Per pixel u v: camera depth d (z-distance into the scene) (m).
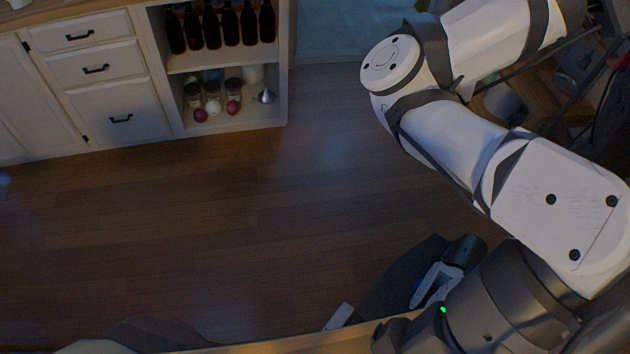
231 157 1.698
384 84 0.338
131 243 1.402
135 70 1.207
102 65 1.141
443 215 1.611
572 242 0.159
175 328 0.668
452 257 1.143
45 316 1.170
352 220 1.561
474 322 0.211
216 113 1.619
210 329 1.244
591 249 0.149
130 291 1.286
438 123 0.296
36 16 0.872
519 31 0.293
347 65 2.169
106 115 1.356
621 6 0.225
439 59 0.337
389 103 0.353
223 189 1.594
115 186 1.550
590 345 0.163
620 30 0.235
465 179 0.271
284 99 1.564
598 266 0.146
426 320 0.256
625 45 1.201
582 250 0.154
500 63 0.328
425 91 0.332
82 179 1.552
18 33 0.929
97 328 1.183
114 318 1.216
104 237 1.401
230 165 1.672
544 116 1.355
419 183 1.703
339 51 2.248
